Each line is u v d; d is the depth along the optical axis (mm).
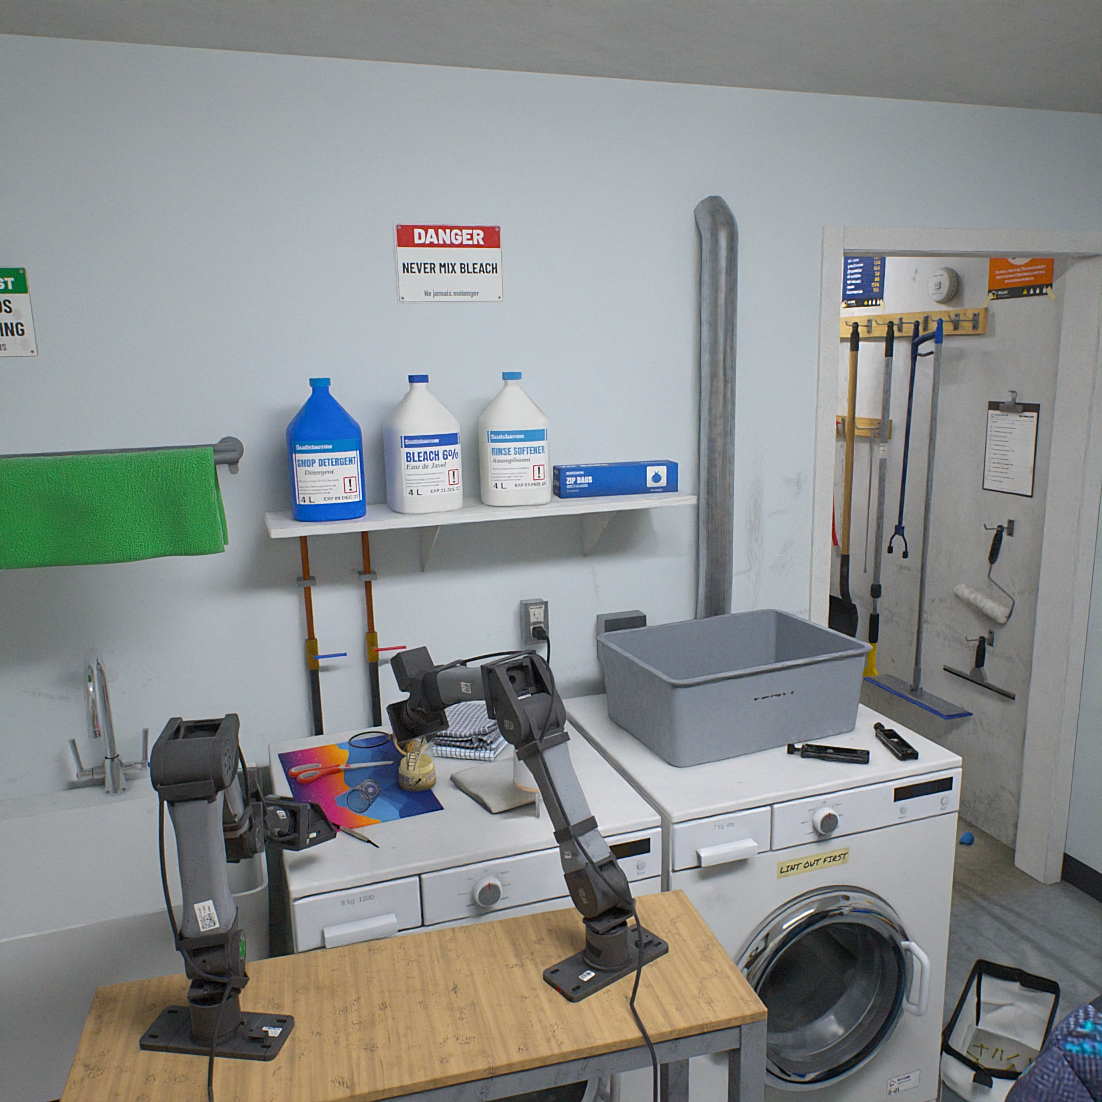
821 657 2051
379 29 1868
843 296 4119
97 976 1657
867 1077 2107
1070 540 3023
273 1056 1216
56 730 2120
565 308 2314
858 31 1949
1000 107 2606
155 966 1688
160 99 1948
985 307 3360
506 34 1915
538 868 1723
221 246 2039
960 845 3517
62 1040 1665
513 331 2283
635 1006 1299
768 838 1881
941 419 3632
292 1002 1324
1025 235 2699
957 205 2621
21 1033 1638
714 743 2004
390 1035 1255
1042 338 3156
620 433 2425
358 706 2338
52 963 1625
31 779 2123
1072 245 2760
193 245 2021
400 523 2008
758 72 2225
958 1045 2407
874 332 3922
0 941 1587
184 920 1216
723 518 2458
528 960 1403
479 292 2235
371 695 2307
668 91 2293
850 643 2171
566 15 1815
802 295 2519
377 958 1416
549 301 2298
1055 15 1881
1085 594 3045
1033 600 3293
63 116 1899
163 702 2184
